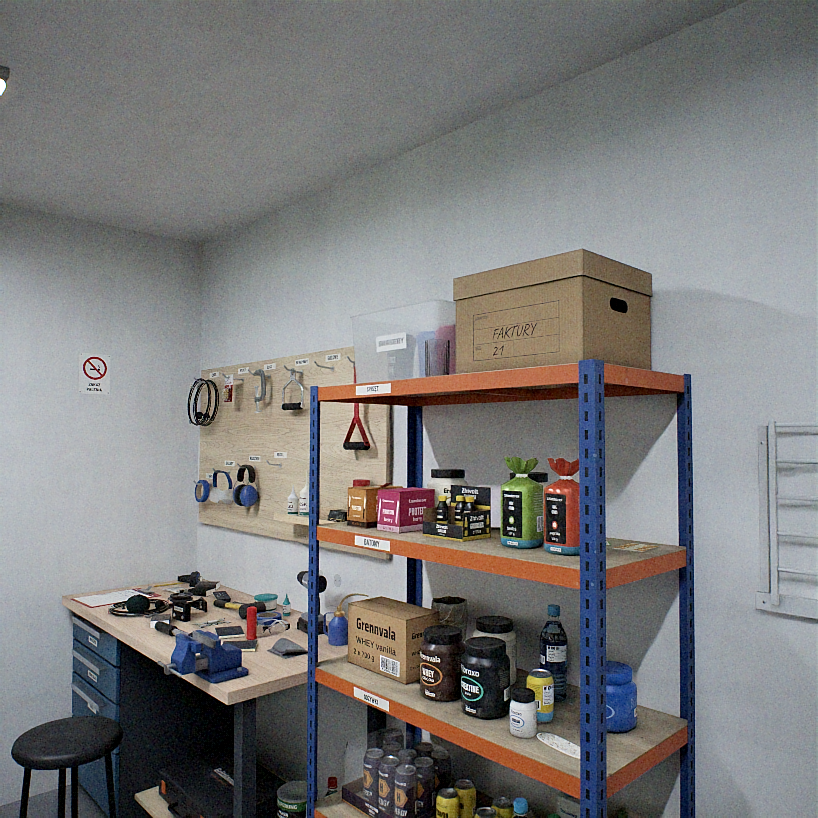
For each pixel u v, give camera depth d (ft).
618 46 5.901
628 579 4.695
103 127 7.478
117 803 8.740
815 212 4.849
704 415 5.395
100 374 10.765
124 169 8.661
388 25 5.625
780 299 5.006
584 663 4.430
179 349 11.707
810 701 4.749
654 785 5.569
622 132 6.022
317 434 6.883
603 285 5.013
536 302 5.110
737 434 5.200
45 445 10.180
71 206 10.040
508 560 4.935
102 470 10.747
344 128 7.521
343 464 8.644
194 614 9.175
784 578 4.912
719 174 5.372
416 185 7.994
